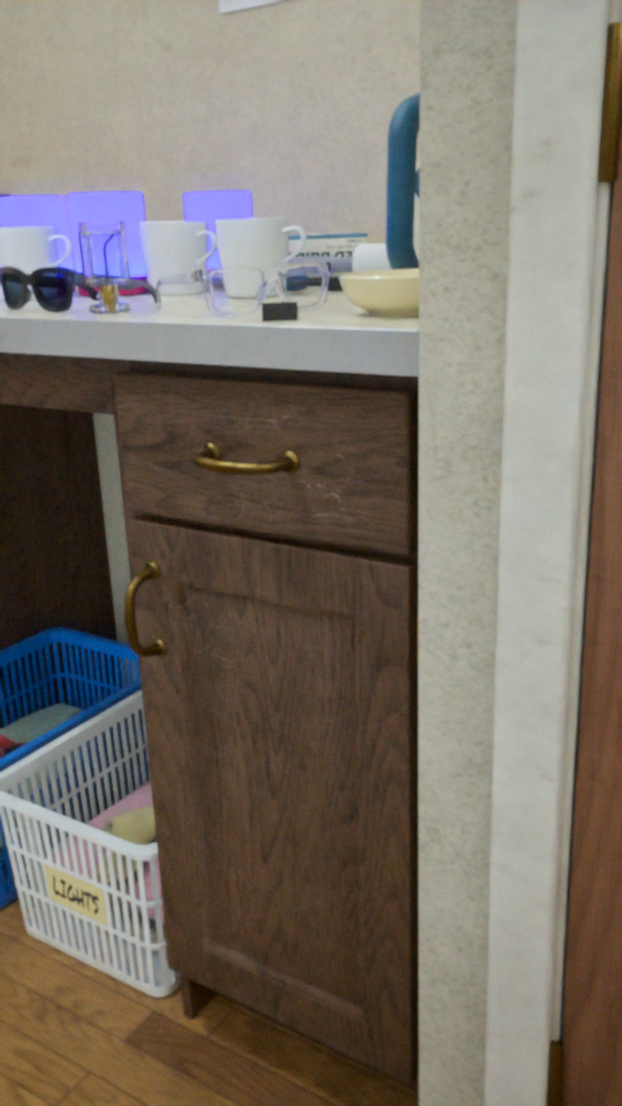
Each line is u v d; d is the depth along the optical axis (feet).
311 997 3.551
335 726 3.128
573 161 2.071
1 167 6.143
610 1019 2.729
